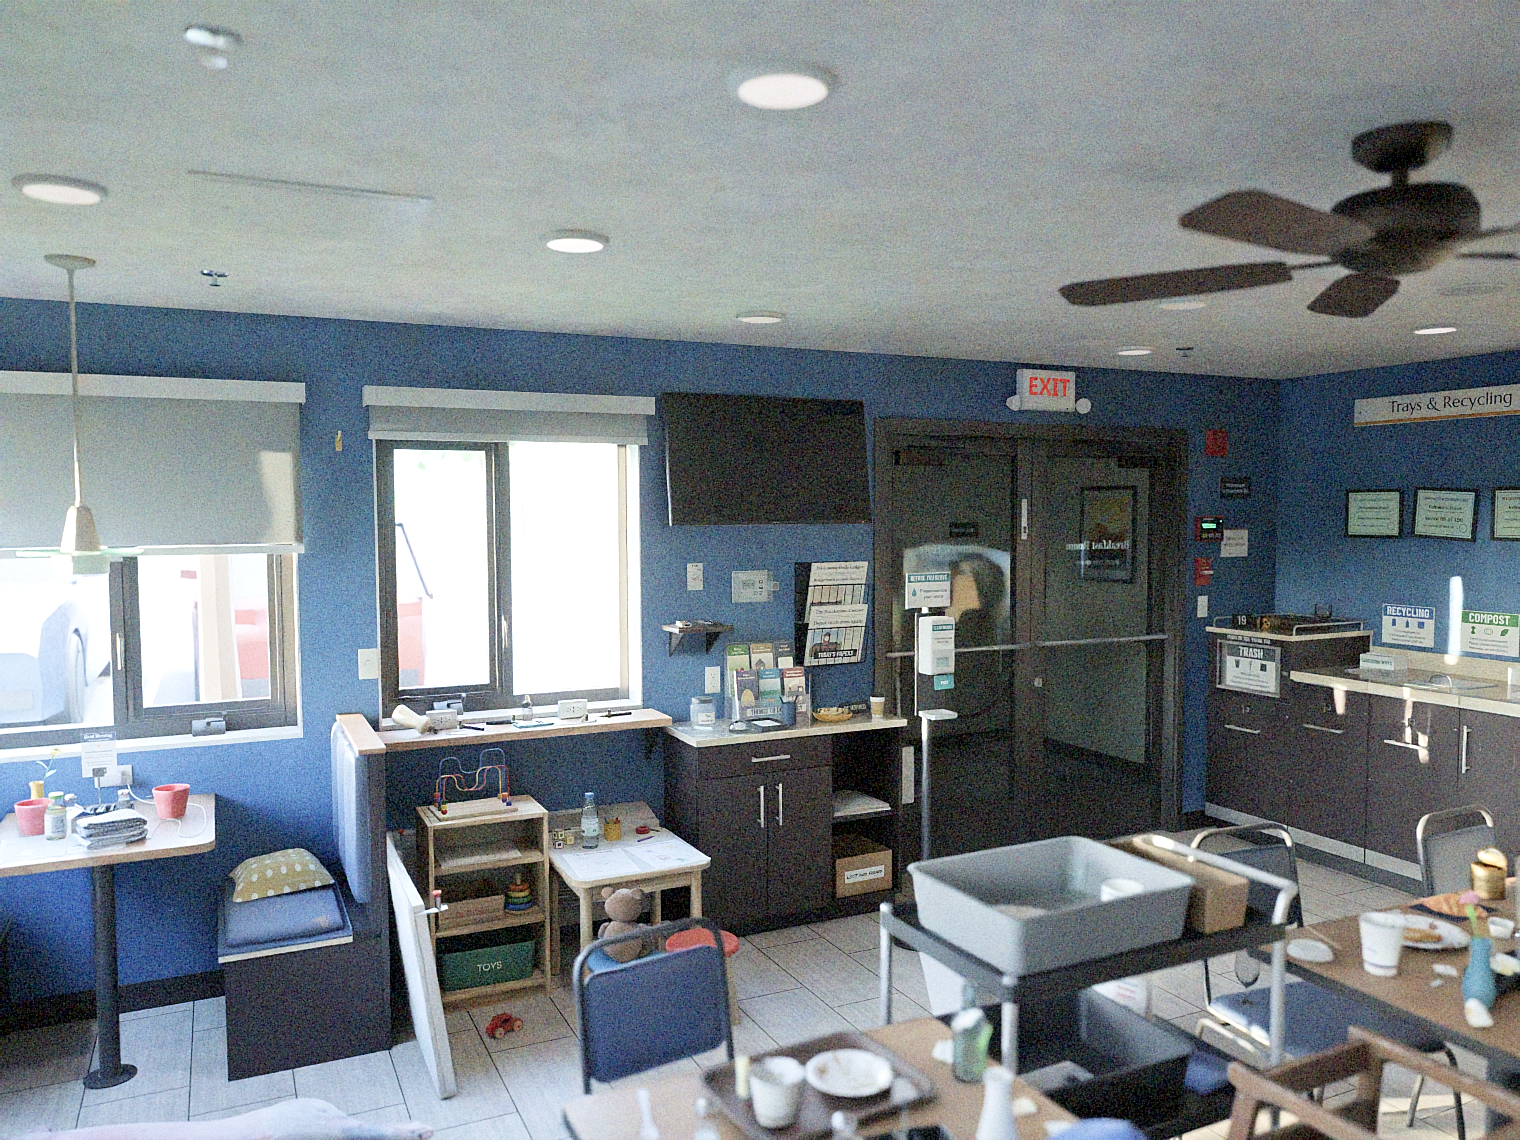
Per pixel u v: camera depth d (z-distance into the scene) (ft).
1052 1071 8.186
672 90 6.251
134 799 12.949
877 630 17.104
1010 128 6.902
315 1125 9.533
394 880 11.566
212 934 13.374
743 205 8.627
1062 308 13.156
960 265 10.797
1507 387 16.920
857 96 6.355
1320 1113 6.229
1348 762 17.381
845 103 6.464
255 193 8.137
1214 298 12.568
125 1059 11.894
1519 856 15.121
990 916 7.183
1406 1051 6.923
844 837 16.925
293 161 7.491
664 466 15.533
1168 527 19.836
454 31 5.468
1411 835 16.491
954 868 8.181
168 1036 12.410
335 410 13.670
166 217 8.903
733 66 5.916
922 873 7.844
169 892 13.154
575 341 14.906
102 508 12.509
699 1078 6.421
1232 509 20.247
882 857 16.081
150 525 12.725
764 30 5.472
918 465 17.524
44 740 12.960
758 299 12.505
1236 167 7.717
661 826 15.783
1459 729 15.825
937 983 11.419
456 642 14.950
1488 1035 7.052
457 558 14.901
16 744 12.844
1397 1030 9.185
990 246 10.018
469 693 15.046
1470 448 17.512
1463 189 6.750
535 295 12.213
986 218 9.047
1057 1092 7.220
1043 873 8.537
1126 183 8.087
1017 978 6.840
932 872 8.095
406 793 14.260
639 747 15.582
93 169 7.646
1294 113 6.661
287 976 11.596
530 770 14.935
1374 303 8.453
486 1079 11.442
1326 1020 9.357
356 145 7.168
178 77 6.032
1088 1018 8.664
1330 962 8.191
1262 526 20.595
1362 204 6.871
